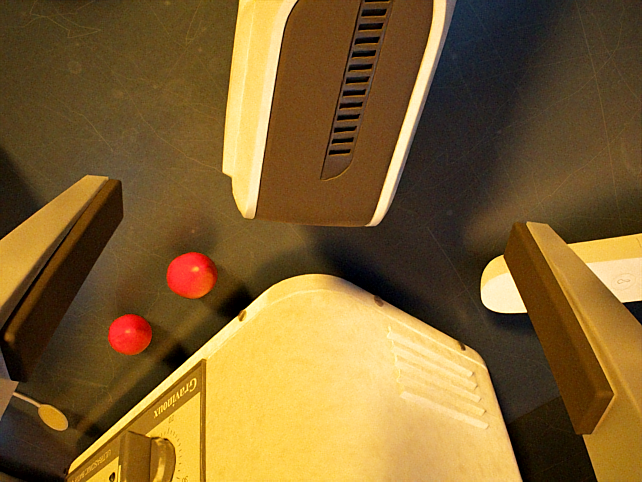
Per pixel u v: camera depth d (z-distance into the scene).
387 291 0.310
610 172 0.267
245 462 0.231
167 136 0.226
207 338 0.321
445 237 0.286
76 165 0.229
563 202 0.278
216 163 0.239
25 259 0.052
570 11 0.203
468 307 0.329
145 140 0.226
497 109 0.235
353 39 0.141
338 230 0.274
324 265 0.290
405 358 0.275
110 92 0.208
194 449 0.265
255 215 0.182
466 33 0.208
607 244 0.270
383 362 0.259
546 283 0.061
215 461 0.248
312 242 0.278
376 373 0.249
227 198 0.253
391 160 0.170
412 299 0.317
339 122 0.158
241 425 0.245
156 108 0.216
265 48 0.141
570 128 0.245
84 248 0.060
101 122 0.217
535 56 0.218
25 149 0.219
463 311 0.331
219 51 0.203
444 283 0.311
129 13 0.187
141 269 0.277
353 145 0.164
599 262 0.265
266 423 0.232
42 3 0.177
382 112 0.157
